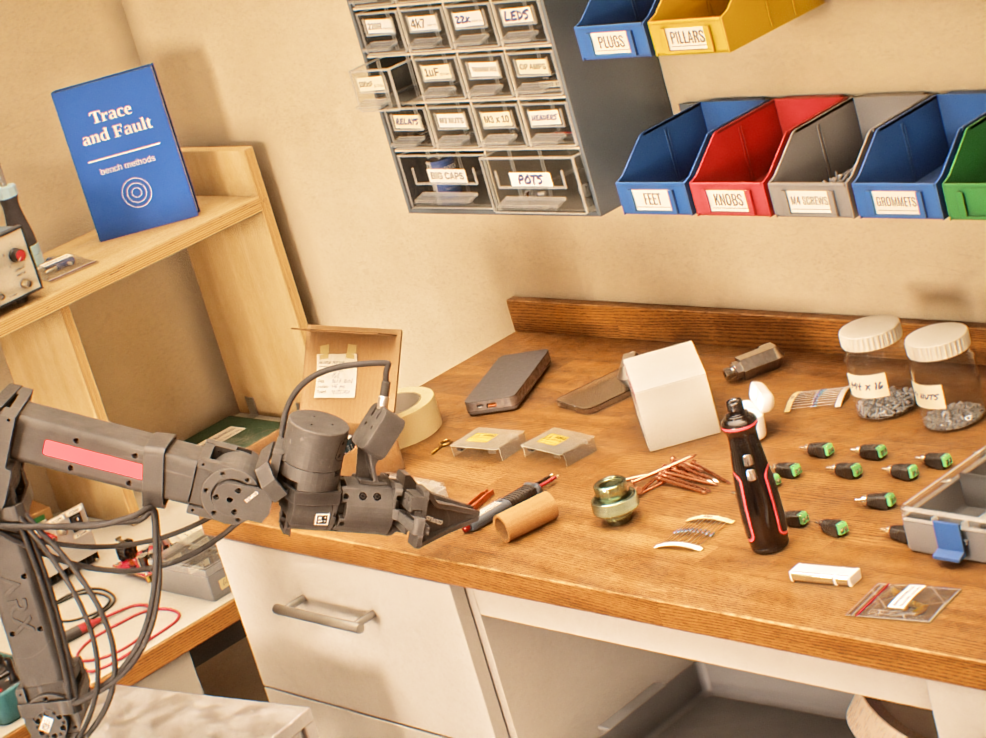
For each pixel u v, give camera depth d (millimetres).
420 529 2288
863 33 2453
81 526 2312
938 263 2507
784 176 2416
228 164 3350
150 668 2822
